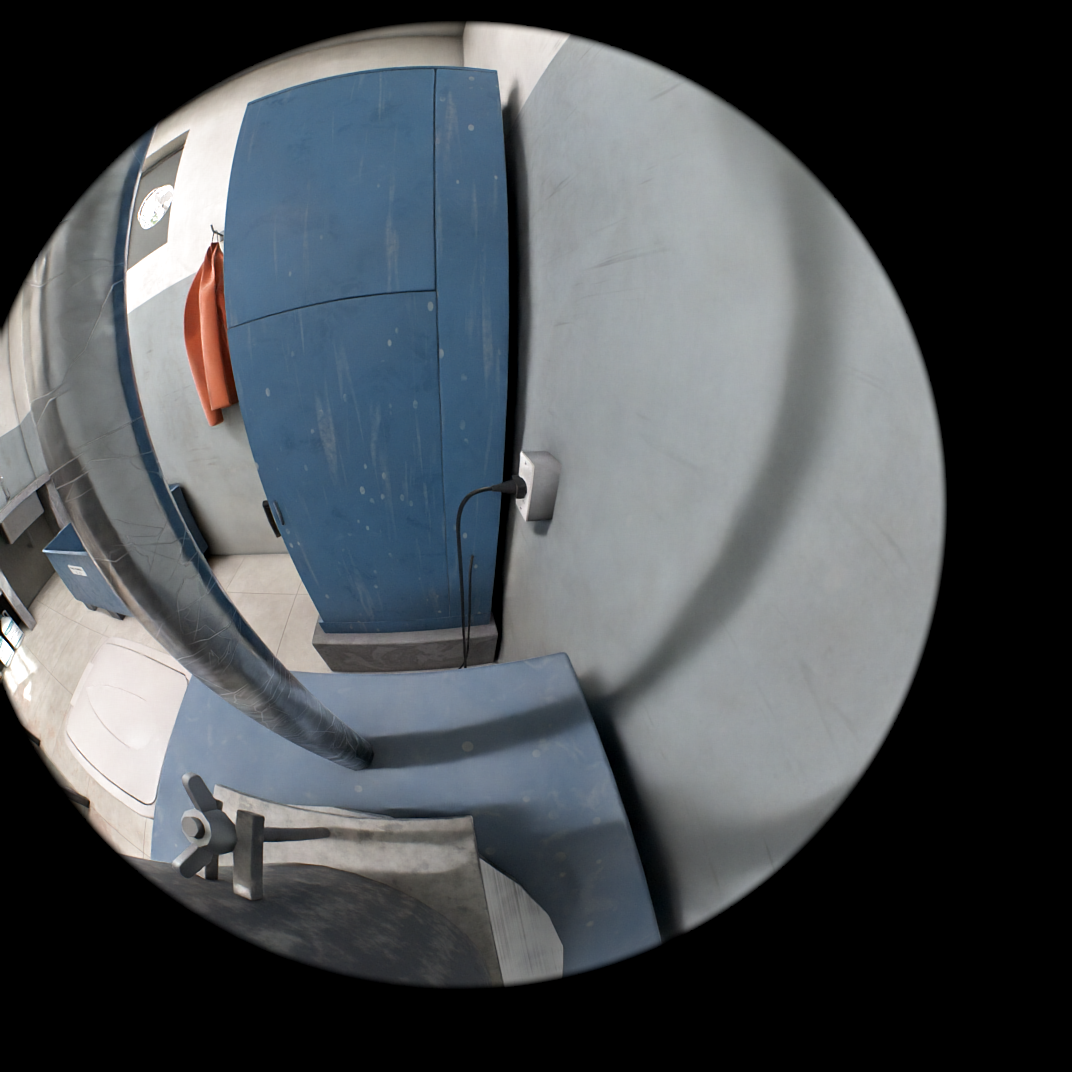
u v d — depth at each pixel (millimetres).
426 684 234
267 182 199
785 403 80
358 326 389
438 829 91
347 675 238
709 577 149
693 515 166
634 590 239
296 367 407
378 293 365
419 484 557
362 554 633
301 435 472
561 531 408
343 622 764
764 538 104
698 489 159
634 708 213
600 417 280
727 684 114
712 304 108
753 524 113
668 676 176
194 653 54
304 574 648
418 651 810
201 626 56
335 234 295
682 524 178
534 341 422
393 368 436
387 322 393
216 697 185
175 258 514
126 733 132
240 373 389
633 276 171
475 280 370
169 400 859
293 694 94
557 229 256
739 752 80
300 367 408
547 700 215
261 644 84
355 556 634
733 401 117
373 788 146
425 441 512
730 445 126
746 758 72
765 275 60
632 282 175
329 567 644
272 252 287
